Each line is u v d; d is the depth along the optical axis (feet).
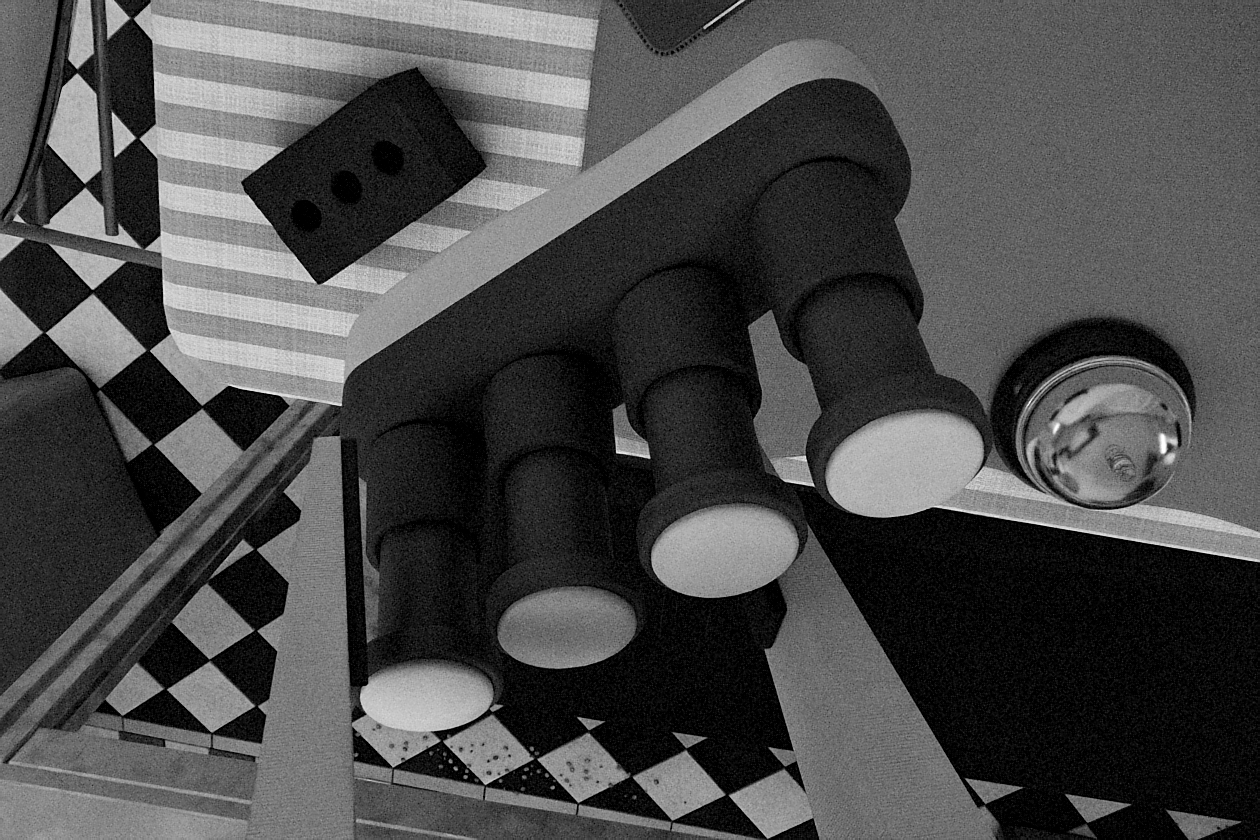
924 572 4.120
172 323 1.799
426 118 1.507
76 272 4.982
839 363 0.404
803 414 1.714
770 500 0.401
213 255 1.737
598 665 4.467
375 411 0.542
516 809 2.381
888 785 0.386
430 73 1.585
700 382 0.446
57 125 4.721
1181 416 1.514
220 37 1.602
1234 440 1.648
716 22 1.387
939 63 1.494
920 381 0.375
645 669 4.447
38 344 5.152
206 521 3.289
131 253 1.813
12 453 4.617
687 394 0.443
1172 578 4.056
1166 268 1.563
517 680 4.547
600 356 0.515
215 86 1.631
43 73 1.668
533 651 0.449
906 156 0.478
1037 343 1.609
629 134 1.576
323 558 0.431
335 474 0.465
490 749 5.768
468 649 0.458
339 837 0.349
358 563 0.439
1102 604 4.081
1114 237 1.555
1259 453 1.652
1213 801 4.359
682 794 5.728
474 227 1.667
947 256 1.592
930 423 0.372
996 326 1.622
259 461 3.695
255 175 1.506
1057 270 1.579
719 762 5.617
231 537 3.375
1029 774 4.417
